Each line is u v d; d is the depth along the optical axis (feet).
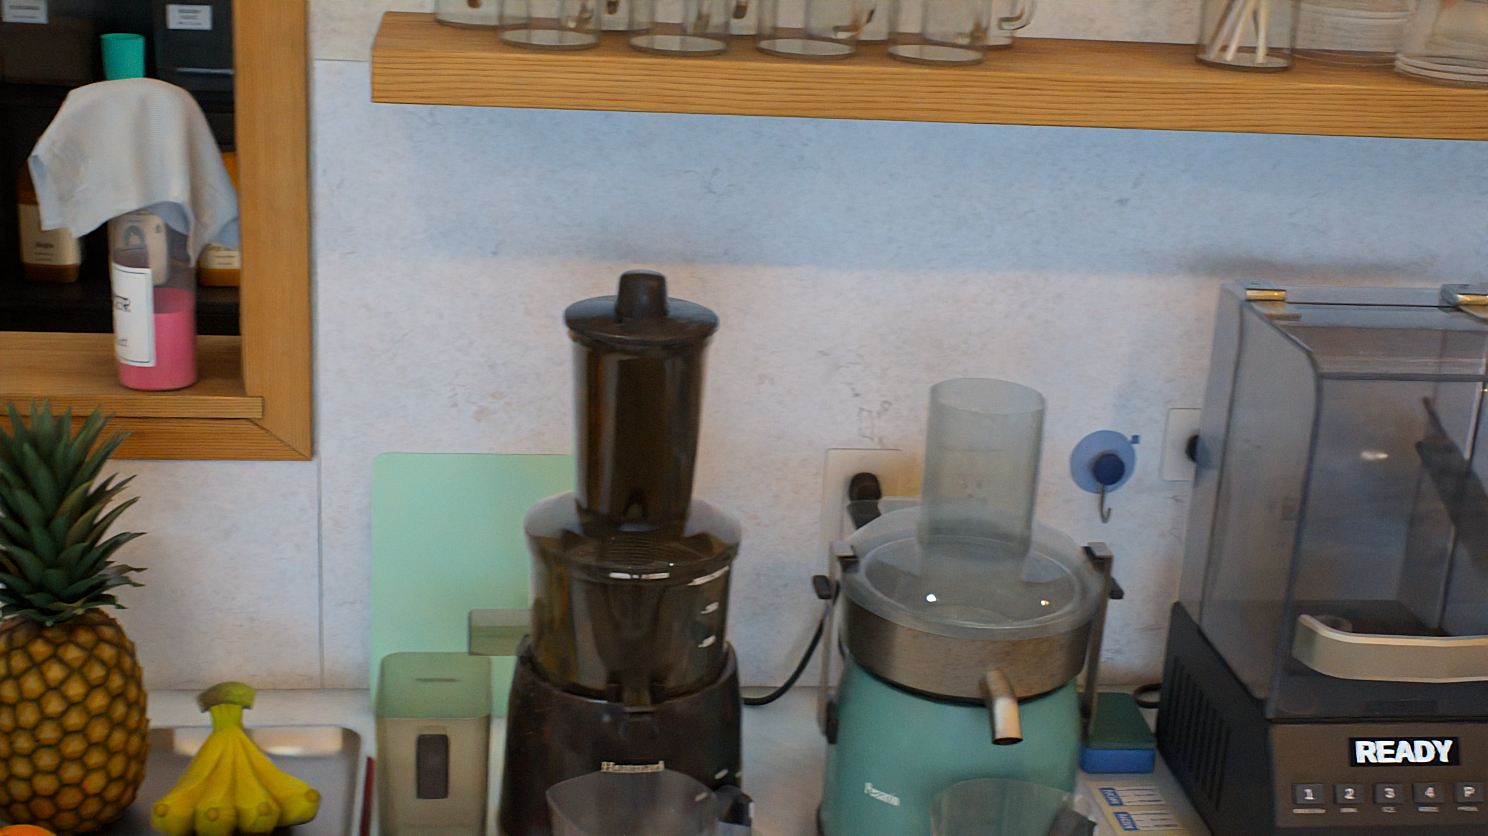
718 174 5.514
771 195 5.552
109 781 4.858
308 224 5.404
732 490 5.828
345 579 5.767
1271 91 4.991
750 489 5.834
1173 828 5.376
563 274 5.552
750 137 5.491
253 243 5.398
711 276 5.607
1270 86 4.986
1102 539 6.031
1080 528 6.010
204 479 5.616
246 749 5.110
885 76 4.855
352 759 5.351
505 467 5.699
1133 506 6.008
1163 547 6.066
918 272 5.680
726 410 5.744
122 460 5.568
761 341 5.689
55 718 4.735
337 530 5.715
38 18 11.642
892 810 4.808
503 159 5.425
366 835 5.049
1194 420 5.921
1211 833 5.374
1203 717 5.367
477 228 5.479
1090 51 5.324
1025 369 5.819
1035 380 5.834
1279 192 5.738
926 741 4.735
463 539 5.702
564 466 5.721
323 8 5.274
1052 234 5.693
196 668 5.800
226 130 12.936
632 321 4.551
